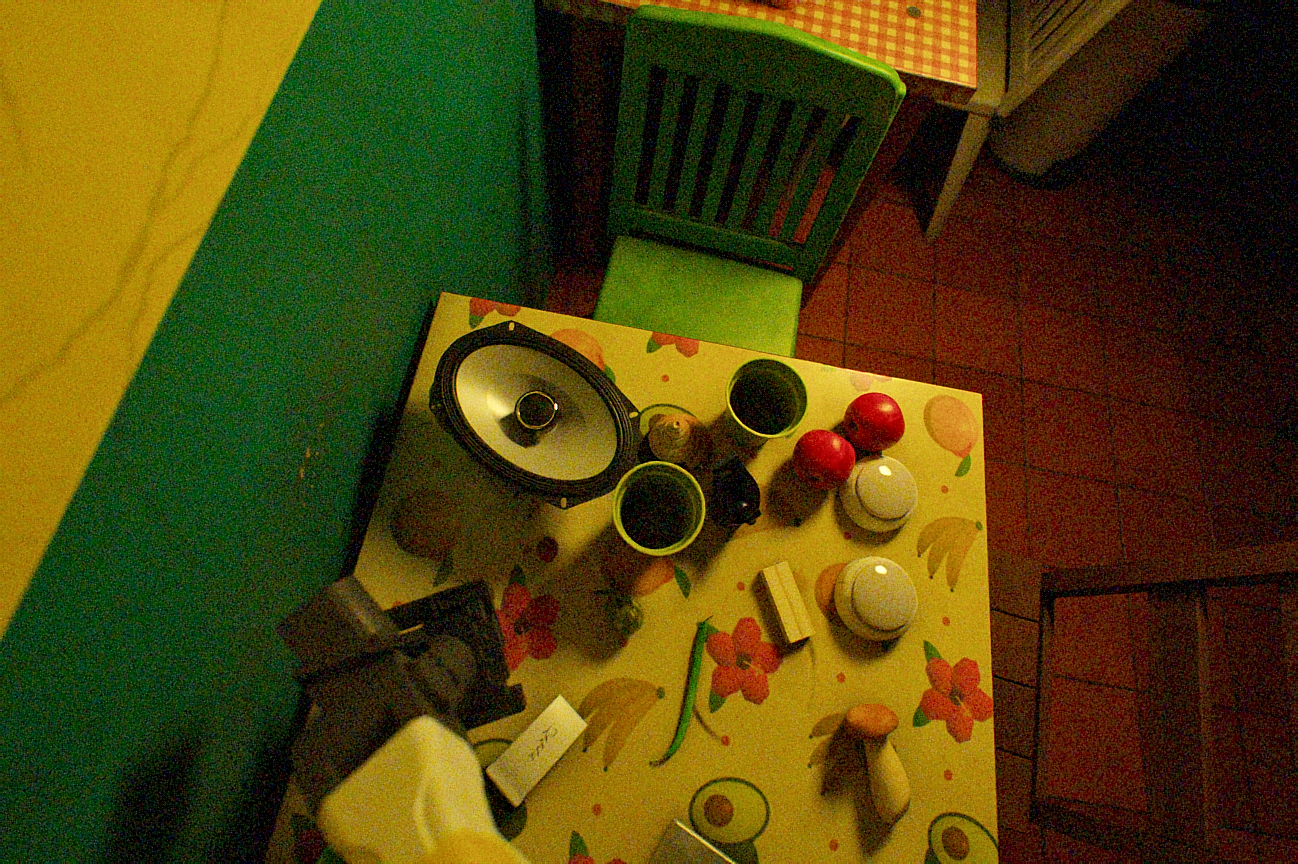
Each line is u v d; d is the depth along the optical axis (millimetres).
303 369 515
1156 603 852
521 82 1000
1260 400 1770
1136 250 1905
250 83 390
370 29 519
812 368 790
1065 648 1471
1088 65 1622
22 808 325
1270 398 1776
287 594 560
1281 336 1855
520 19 931
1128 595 1532
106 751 377
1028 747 955
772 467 740
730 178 1826
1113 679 1459
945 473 762
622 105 985
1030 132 1832
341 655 385
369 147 554
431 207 724
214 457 424
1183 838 729
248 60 385
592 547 686
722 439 745
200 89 352
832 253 1468
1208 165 2062
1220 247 1947
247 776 551
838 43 990
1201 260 1920
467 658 496
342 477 626
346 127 510
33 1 256
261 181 418
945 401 795
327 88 474
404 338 718
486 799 596
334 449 597
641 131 1019
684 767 624
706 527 707
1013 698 977
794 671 666
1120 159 2027
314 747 330
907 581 680
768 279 1210
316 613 393
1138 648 1490
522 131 1064
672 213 1160
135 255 330
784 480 736
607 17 988
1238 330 1845
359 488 673
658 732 632
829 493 737
